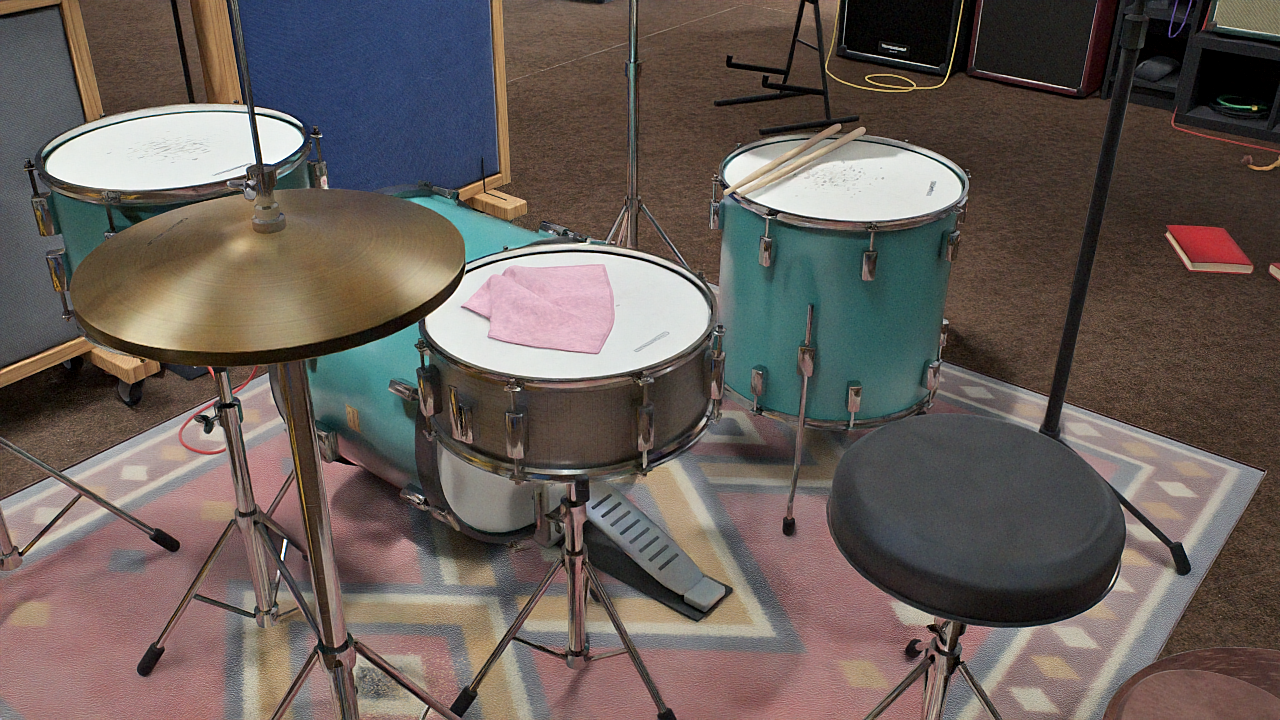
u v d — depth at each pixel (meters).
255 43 2.511
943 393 2.528
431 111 2.946
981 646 1.865
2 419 2.422
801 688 1.785
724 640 1.873
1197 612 1.946
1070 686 1.792
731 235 2.010
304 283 1.038
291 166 1.427
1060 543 1.301
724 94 4.358
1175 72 4.333
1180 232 3.220
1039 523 1.331
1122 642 1.876
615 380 1.330
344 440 1.994
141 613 1.917
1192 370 2.632
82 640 1.862
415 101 2.896
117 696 1.760
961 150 3.857
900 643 1.870
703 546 2.075
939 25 4.492
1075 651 1.857
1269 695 1.530
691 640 1.872
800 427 2.030
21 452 1.865
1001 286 2.991
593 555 2.043
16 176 2.191
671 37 5.045
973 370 2.613
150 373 2.401
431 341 1.390
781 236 1.907
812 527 2.125
